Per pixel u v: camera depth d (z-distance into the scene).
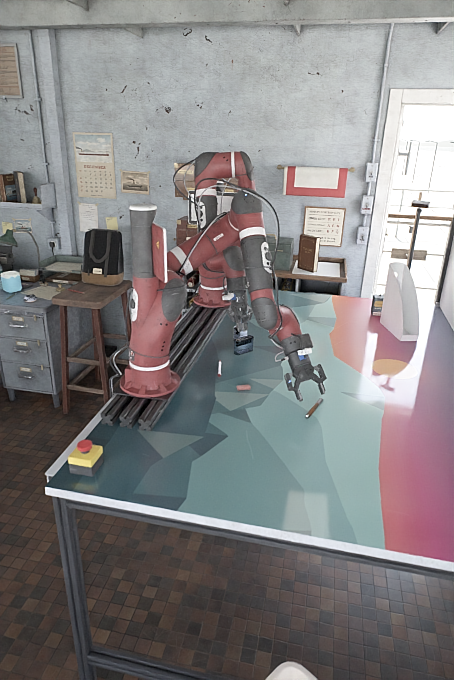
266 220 3.317
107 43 3.100
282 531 1.132
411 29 2.728
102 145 3.357
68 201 3.525
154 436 1.470
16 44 3.218
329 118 2.991
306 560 2.152
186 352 1.941
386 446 1.450
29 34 3.162
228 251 1.936
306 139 3.065
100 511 1.256
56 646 1.769
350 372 1.899
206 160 1.977
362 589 2.021
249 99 3.047
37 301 3.065
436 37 2.717
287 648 1.782
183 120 3.182
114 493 1.235
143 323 1.546
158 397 1.596
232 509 1.192
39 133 3.426
